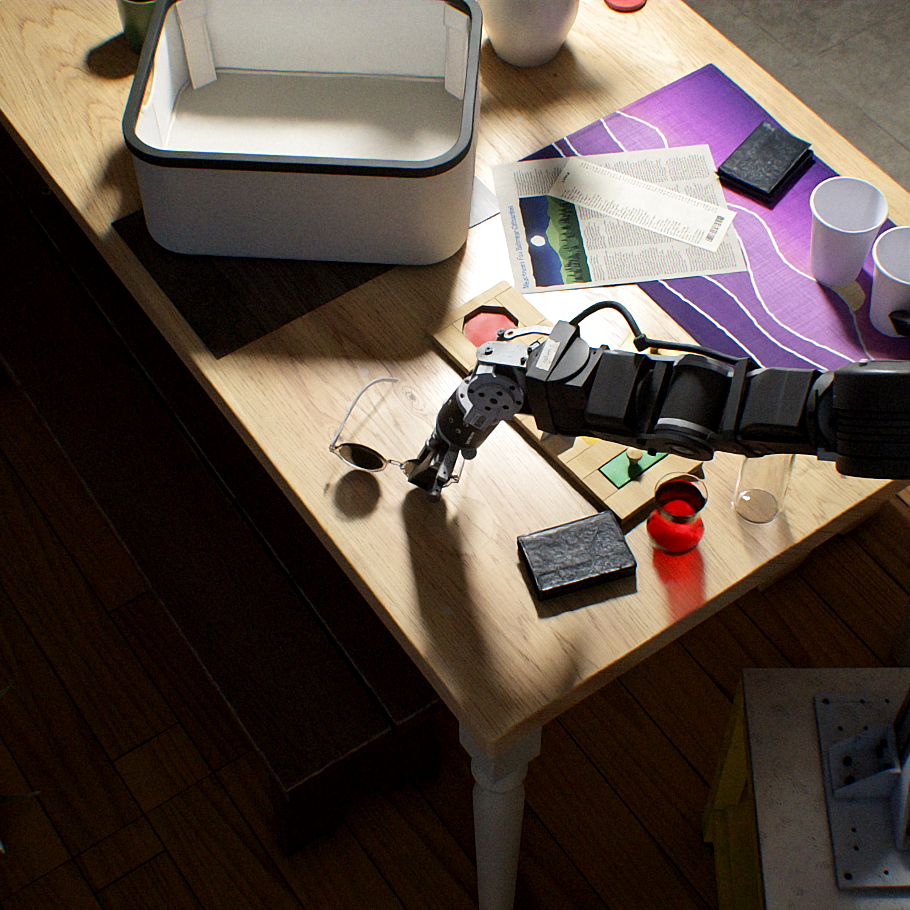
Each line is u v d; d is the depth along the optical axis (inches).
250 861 94.01
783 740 77.80
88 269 96.47
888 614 102.96
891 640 101.90
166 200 77.40
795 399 56.16
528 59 87.33
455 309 77.85
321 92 86.12
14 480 109.40
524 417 74.17
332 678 80.91
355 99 85.80
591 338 77.43
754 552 70.55
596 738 98.28
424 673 68.70
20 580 104.93
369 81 86.57
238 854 94.25
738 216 81.77
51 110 86.66
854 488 72.41
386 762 92.88
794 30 134.61
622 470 72.41
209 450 88.90
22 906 92.52
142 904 92.57
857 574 104.67
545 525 71.44
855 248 76.46
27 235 98.07
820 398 55.34
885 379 52.62
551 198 82.55
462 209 78.39
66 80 87.98
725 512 71.75
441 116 85.02
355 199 76.41
